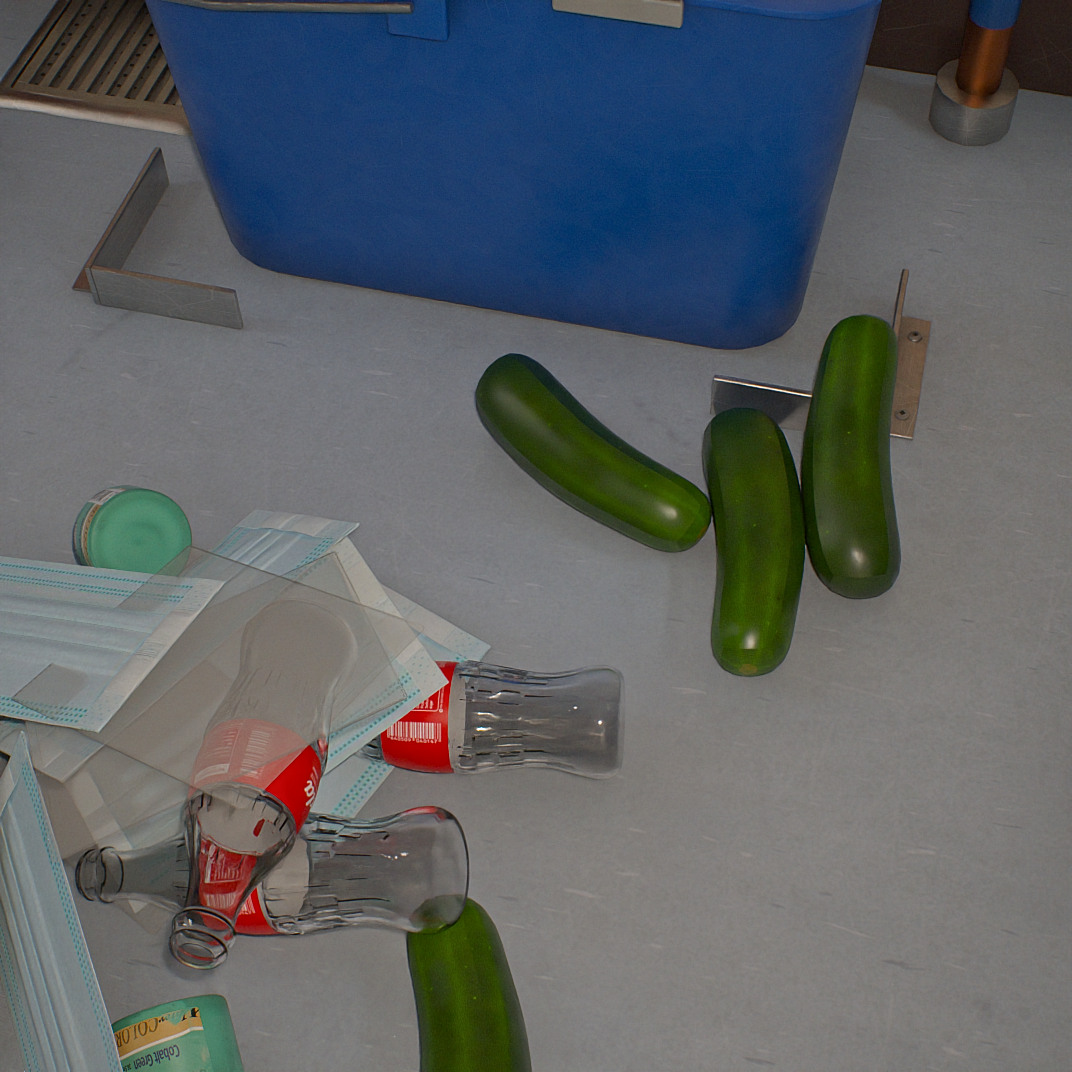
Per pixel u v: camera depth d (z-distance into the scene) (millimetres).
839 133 823
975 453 904
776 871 761
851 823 775
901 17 1065
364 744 759
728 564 820
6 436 924
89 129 1079
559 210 886
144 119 1077
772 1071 706
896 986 727
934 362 944
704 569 862
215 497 896
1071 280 981
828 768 792
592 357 951
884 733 803
